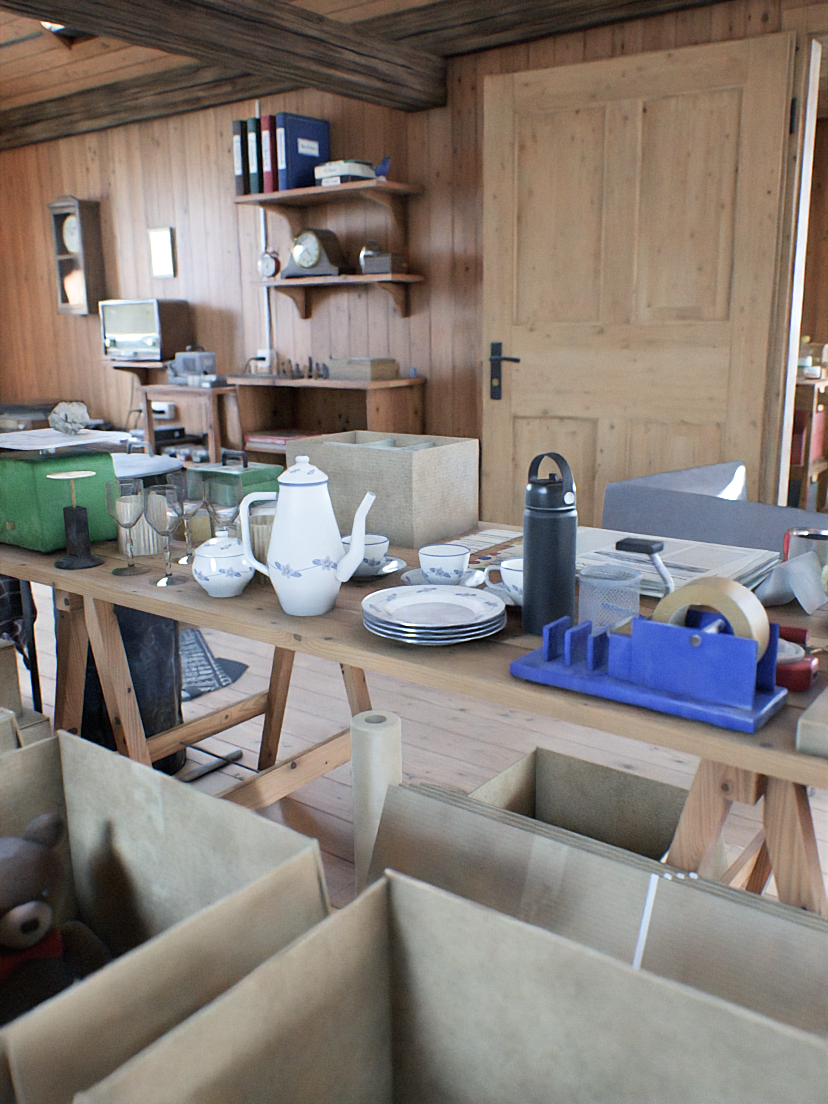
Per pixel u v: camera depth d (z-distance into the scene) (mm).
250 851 920
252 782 2018
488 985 768
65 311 5308
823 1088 616
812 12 2952
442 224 3908
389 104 3737
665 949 1118
